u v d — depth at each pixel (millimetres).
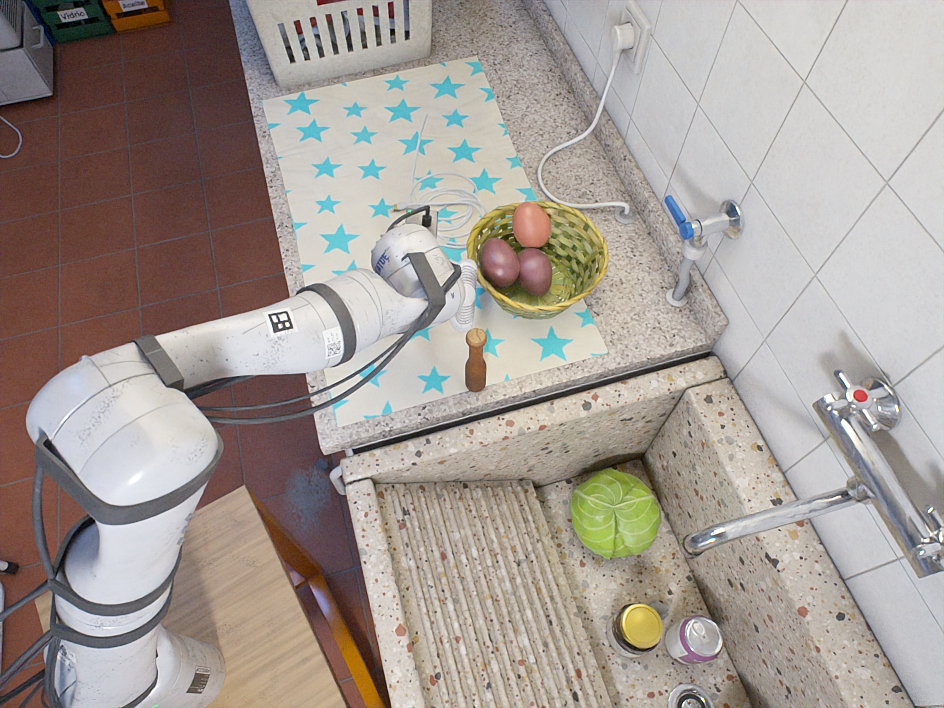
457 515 1041
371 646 1652
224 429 1944
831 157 704
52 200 2391
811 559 881
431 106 1287
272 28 1208
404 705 808
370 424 966
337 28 1244
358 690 1605
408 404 979
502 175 1196
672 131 1000
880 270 678
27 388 2023
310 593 1715
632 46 1036
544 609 1040
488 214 1031
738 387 1002
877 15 607
